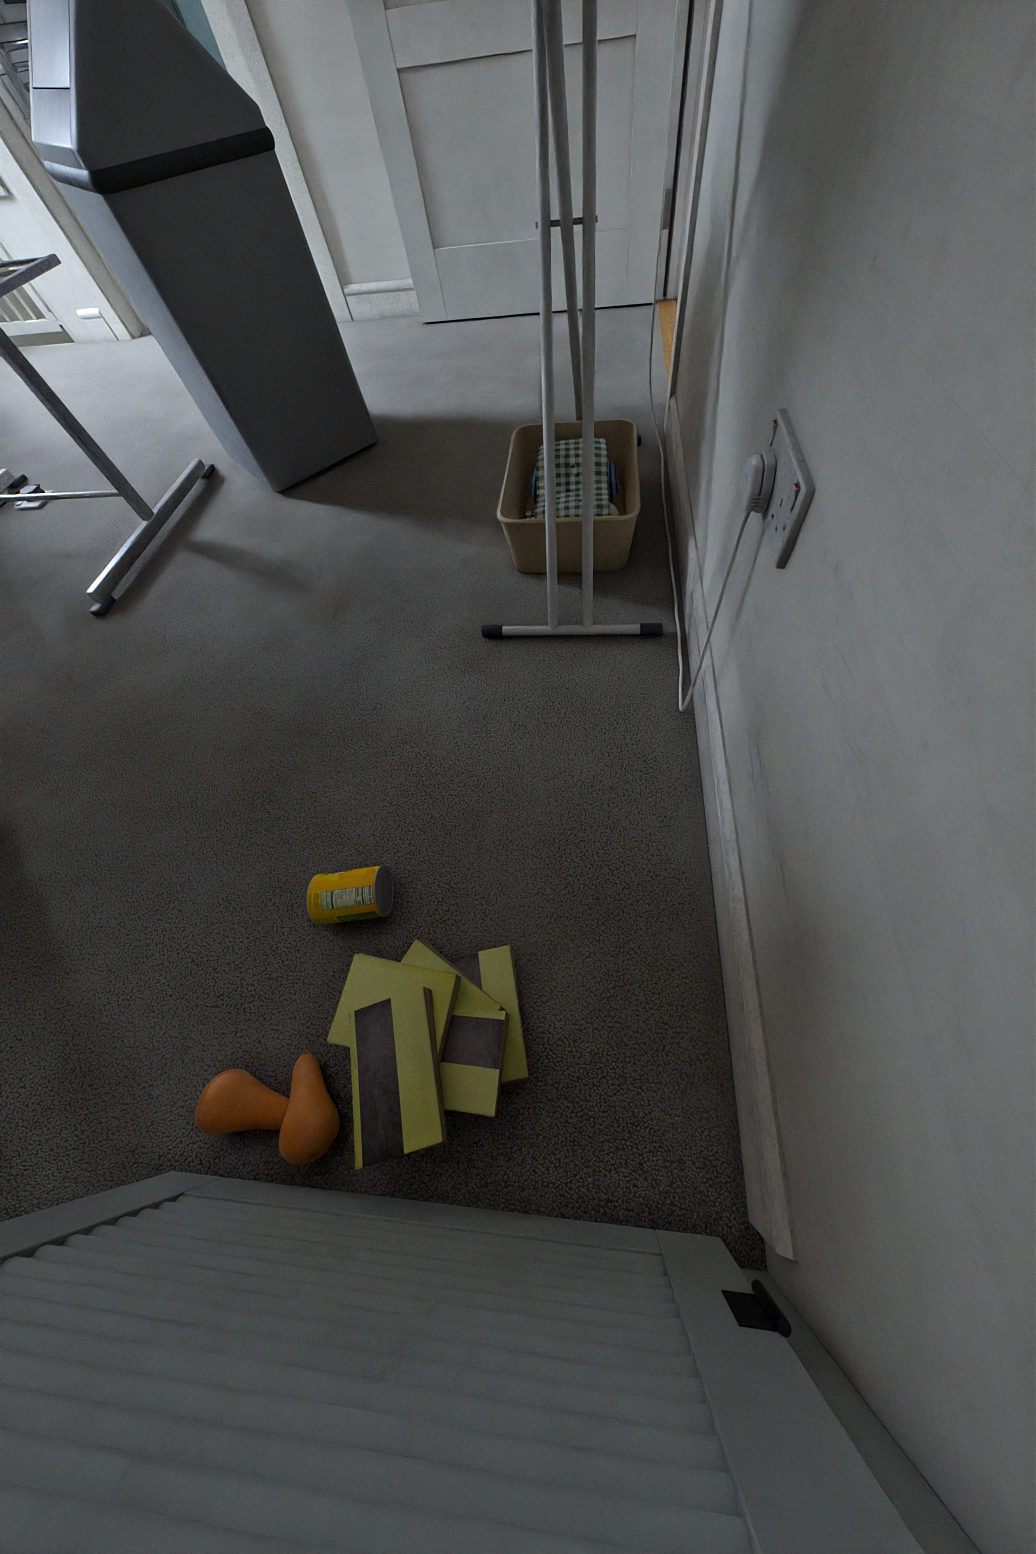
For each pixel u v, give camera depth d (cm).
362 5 140.8
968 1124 24.7
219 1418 24.8
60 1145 64.1
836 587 39.6
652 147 159.8
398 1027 60.8
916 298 29.9
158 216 97.3
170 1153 62.6
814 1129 42.0
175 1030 70.2
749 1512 21.0
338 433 143.2
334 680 103.1
